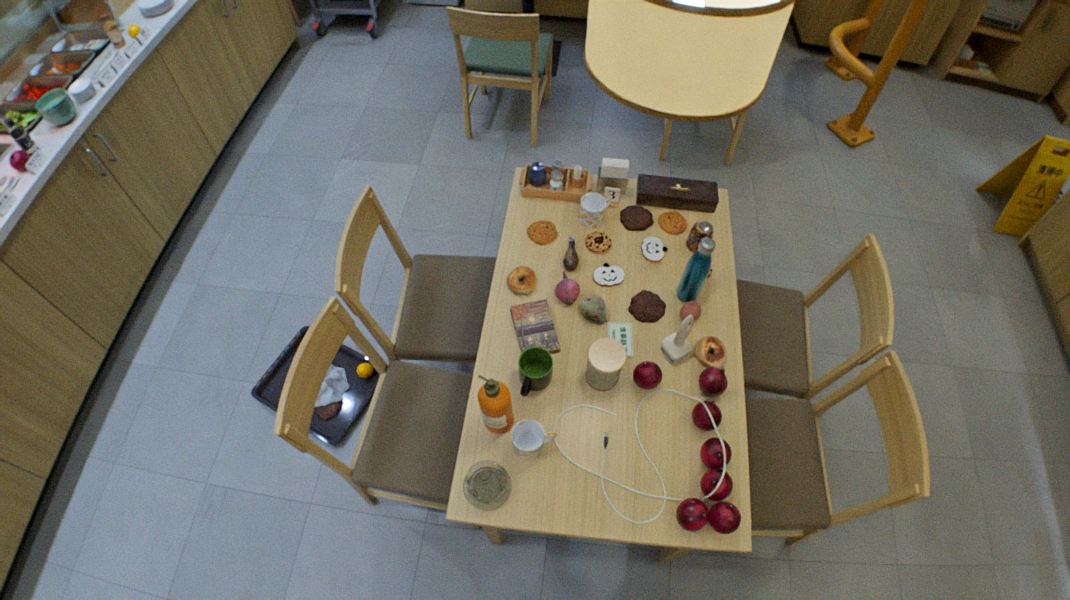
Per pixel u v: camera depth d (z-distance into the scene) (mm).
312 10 3838
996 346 2409
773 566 1909
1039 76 3337
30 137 1762
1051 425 2186
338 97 3273
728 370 1538
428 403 1770
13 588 1753
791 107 3301
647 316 1608
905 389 1428
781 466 1671
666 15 681
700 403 1421
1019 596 1803
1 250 1642
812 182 2951
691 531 1273
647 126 3157
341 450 2123
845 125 3178
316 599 1828
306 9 3849
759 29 694
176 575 1840
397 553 1924
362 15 3786
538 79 2772
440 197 2834
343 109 3211
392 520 1986
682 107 790
